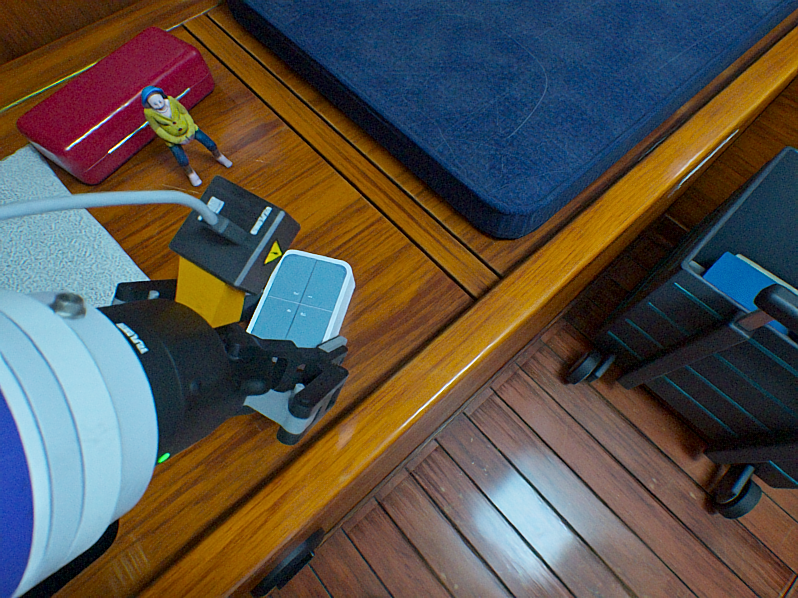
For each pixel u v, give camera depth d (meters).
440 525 0.766
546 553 0.746
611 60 0.396
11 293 0.142
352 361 0.332
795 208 0.695
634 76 0.390
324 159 0.423
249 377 0.222
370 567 0.742
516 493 0.786
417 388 0.301
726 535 0.755
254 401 0.224
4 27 0.459
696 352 0.604
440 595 0.723
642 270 0.973
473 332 0.318
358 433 0.289
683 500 0.779
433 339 0.320
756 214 0.748
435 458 0.812
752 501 0.707
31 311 0.135
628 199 0.366
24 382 0.118
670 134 0.401
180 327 0.190
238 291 0.210
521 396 0.859
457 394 0.489
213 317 0.206
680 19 0.420
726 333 0.542
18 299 0.139
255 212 0.199
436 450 0.818
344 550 0.751
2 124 0.438
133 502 0.157
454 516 0.771
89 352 0.137
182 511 0.290
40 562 0.122
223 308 0.208
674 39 0.409
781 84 0.428
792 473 0.668
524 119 0.367
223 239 0.198
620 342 0.775
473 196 0.348
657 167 0.380
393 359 0.332
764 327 0.531
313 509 0.271
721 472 0.797
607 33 0.409
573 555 0.745
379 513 0.774
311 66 0.425
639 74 0.391
